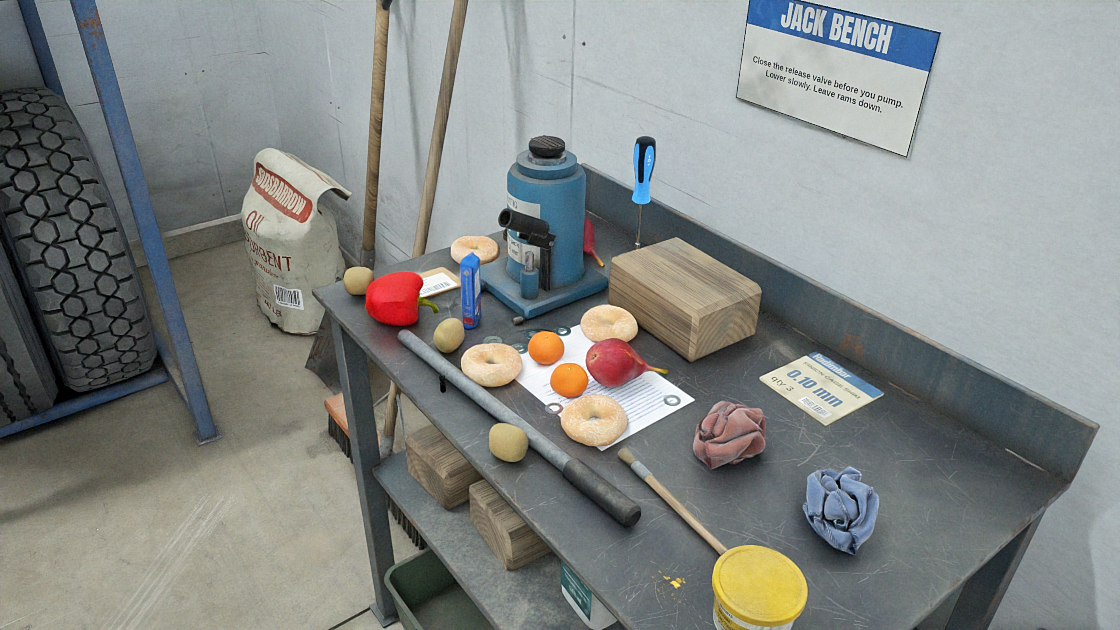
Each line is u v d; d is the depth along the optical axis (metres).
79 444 2.194
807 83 1.137
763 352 1.199
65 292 1.944
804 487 0.965
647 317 1.217
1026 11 0.888
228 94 2.945
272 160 2.613
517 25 1.653
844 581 0.851
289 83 2.855
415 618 1.512
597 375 1.088
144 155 2.864
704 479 0.973
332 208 2.912
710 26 1.250
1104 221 0.892
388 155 2.372
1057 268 0.948
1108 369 0.939
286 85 2.887
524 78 1.693
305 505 2.025
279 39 2.794
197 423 2.176
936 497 0.956
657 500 0.943
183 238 3.061
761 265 1.266
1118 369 0.930
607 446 1.018
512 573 1.319
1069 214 0.919
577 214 1.254
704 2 1.244
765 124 1.225
